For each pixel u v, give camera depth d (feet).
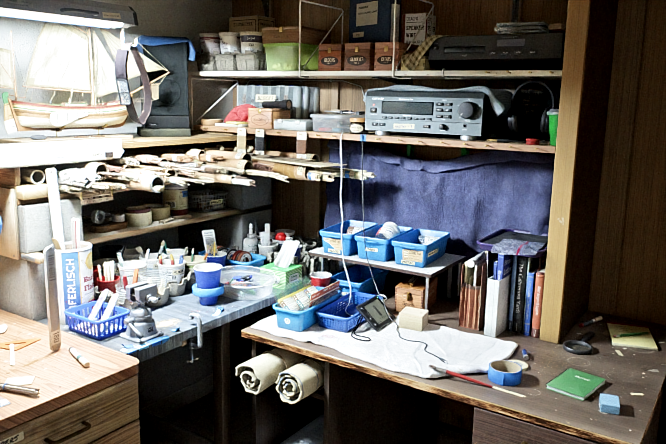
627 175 7.072
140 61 6.251
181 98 8.223
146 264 7.015
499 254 6.547
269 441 7.158
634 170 7.024
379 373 5.766
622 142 7.051
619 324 6.980
